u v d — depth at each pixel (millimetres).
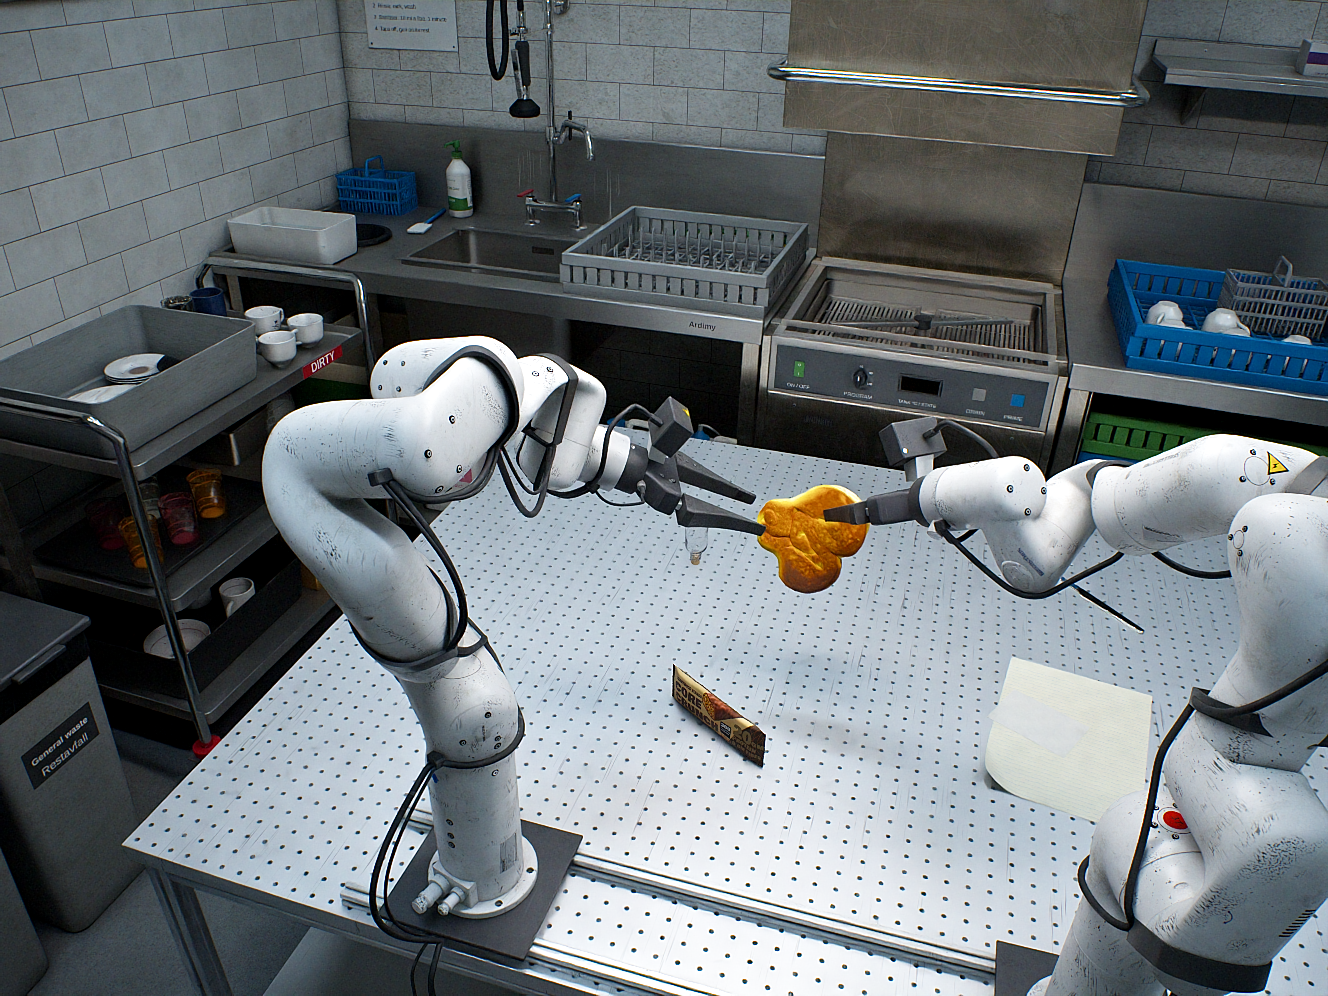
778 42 2575
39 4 1991
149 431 1899
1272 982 1062
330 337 2401
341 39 2945
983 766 1344
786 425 2288
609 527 1856
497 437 890
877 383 2167
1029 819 1264
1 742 1600
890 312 2637
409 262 2663
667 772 1326
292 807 1257
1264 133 2326
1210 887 719
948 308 2642
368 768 1319
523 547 1792
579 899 1149
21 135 2013
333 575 835
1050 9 1737
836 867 1195
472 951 1086
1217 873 715
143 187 2347
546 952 1065
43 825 1719
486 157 2962
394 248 2710
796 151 2696
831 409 2234
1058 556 1049
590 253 2499
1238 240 2437
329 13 2874
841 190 2617
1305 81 2006
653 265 2296
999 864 1202
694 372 3118
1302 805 701
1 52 1933
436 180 3050
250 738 1361
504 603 1645
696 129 2751
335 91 2971
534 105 2593
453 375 838
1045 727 1410
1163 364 2041
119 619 2344
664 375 3156
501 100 2884
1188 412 2379
